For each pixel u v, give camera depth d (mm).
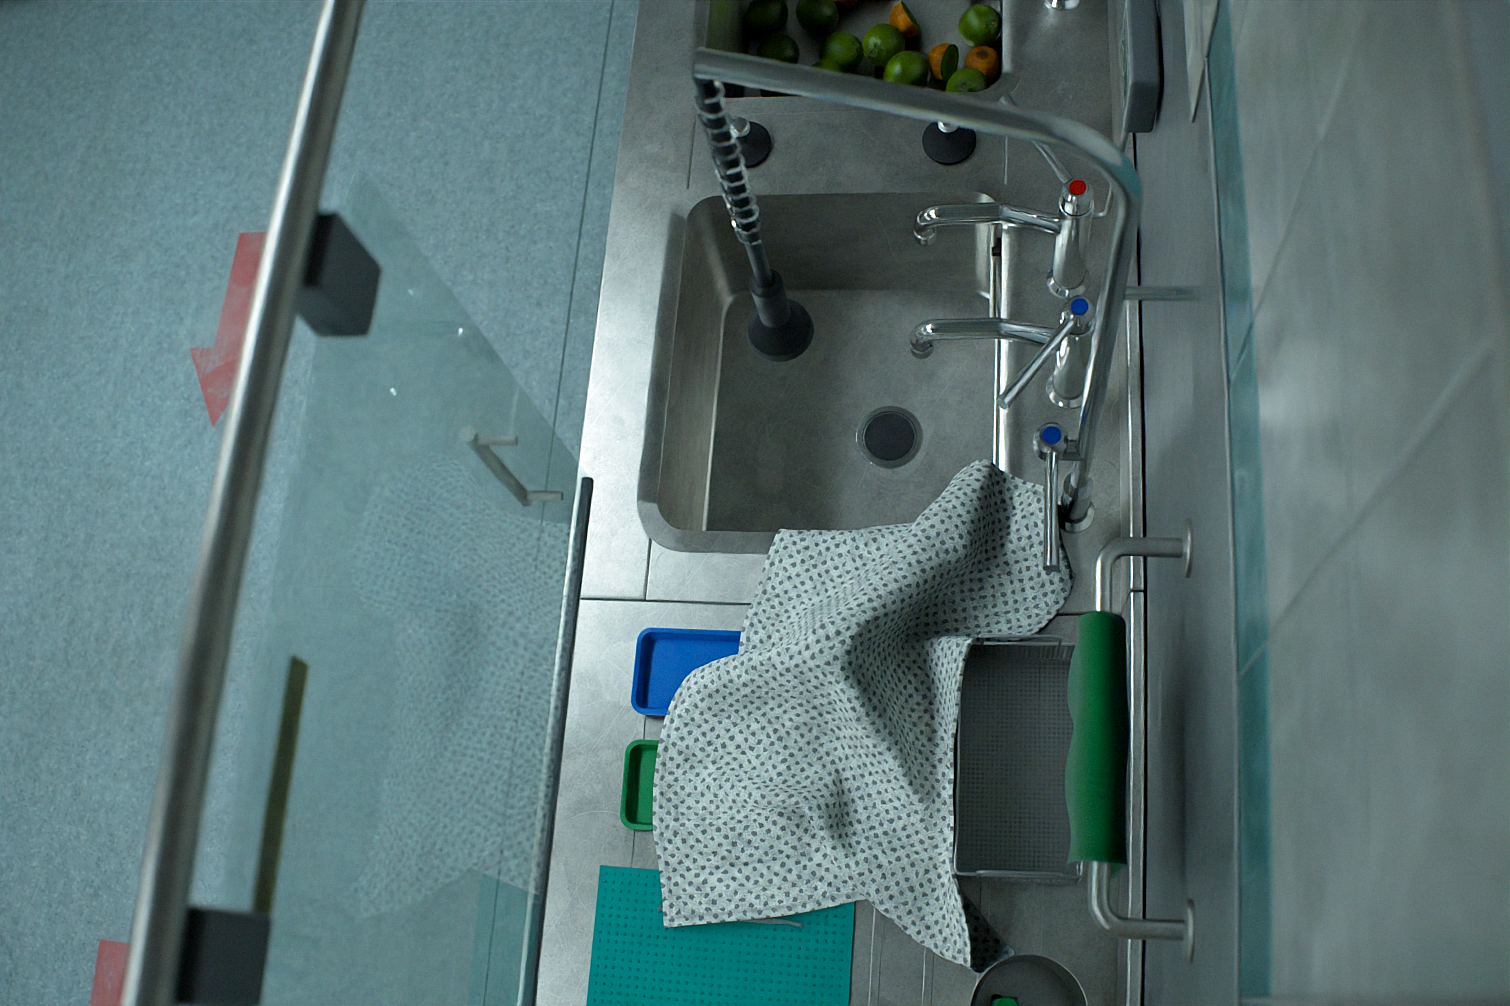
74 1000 2487
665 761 1517
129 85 3208
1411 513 507
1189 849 1046
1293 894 681
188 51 3208
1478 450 434
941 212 1515
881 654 1478
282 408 2827
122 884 2547
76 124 3199
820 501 1873
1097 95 1716
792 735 1487
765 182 1753
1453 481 459
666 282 1729
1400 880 500
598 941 1478
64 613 2761
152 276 3001
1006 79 1743
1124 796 1059
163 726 2640
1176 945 1088
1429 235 486
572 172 2892
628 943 1473
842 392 1920
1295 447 717
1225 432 928
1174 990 1084
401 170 2972
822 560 1573
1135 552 1111
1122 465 1521
